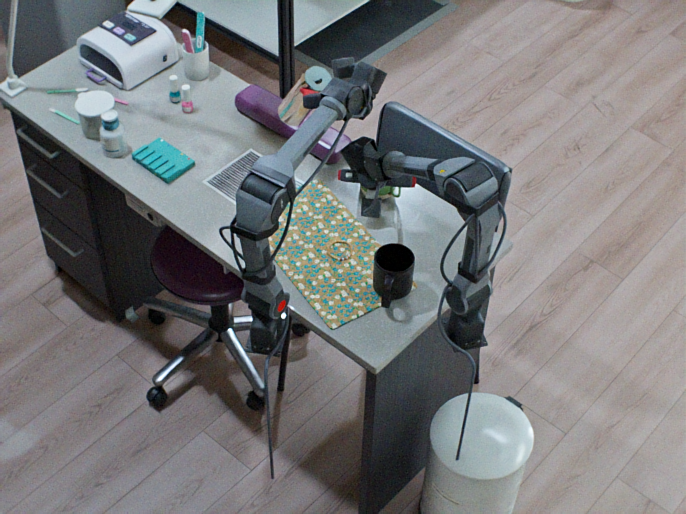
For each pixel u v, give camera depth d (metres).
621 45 4.337
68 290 3.352
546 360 3.197
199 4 4.059
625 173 3.784
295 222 2.505
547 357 3.205
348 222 2.509
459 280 2.148
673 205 3.676
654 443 2.991
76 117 2.766
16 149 3.815
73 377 3.118
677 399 3.099
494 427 2.536
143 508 2.822
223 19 3.989
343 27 4.360
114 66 2.894
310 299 2.344
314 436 2.998
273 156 1.989
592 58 4.264
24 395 3.066
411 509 2.840
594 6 4.535
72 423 3.005
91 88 2.851
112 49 2.799
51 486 2.857
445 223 2.518
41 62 3.888
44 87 2.854
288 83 3.910
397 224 2.512
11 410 3.027
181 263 2.826
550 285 3.406
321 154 2.631
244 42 3.952
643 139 3.919
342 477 2.907
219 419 3.031
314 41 4.288
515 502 2.858
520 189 3.712
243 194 1.969
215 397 3.083
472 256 2.084
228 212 2.529
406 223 2.515
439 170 2.033
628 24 4.449
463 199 1.986
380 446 2.559
